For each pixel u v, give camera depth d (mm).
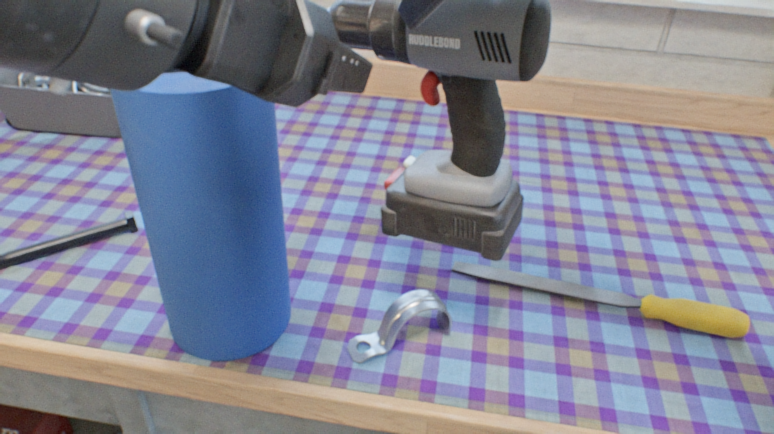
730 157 957
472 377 575
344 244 736
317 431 654
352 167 887
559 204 827
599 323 641
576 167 912
